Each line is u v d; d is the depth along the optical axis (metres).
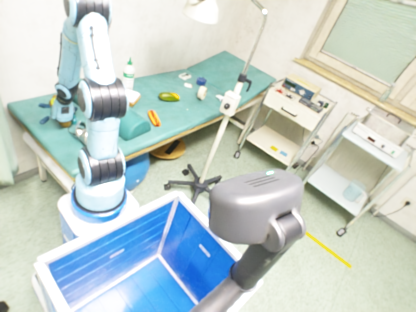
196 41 2.259
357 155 2.339
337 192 2.200
